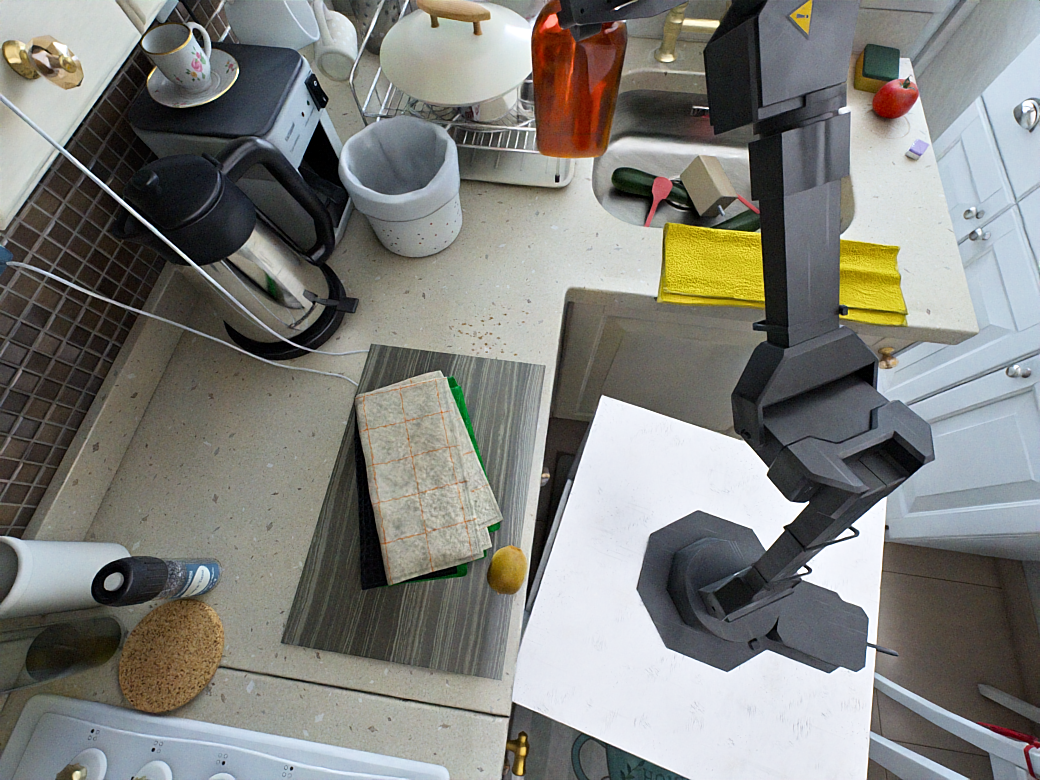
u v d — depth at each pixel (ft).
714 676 1.959
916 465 0.899
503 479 1.933
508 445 1.988
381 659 1.690
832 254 0.890
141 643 1.698
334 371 2.143
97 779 1.514
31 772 1.548
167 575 1.534
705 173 2.964
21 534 1.695
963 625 4.314
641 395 3.808
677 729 1.891
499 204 2.508
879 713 4.067
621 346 3.014
